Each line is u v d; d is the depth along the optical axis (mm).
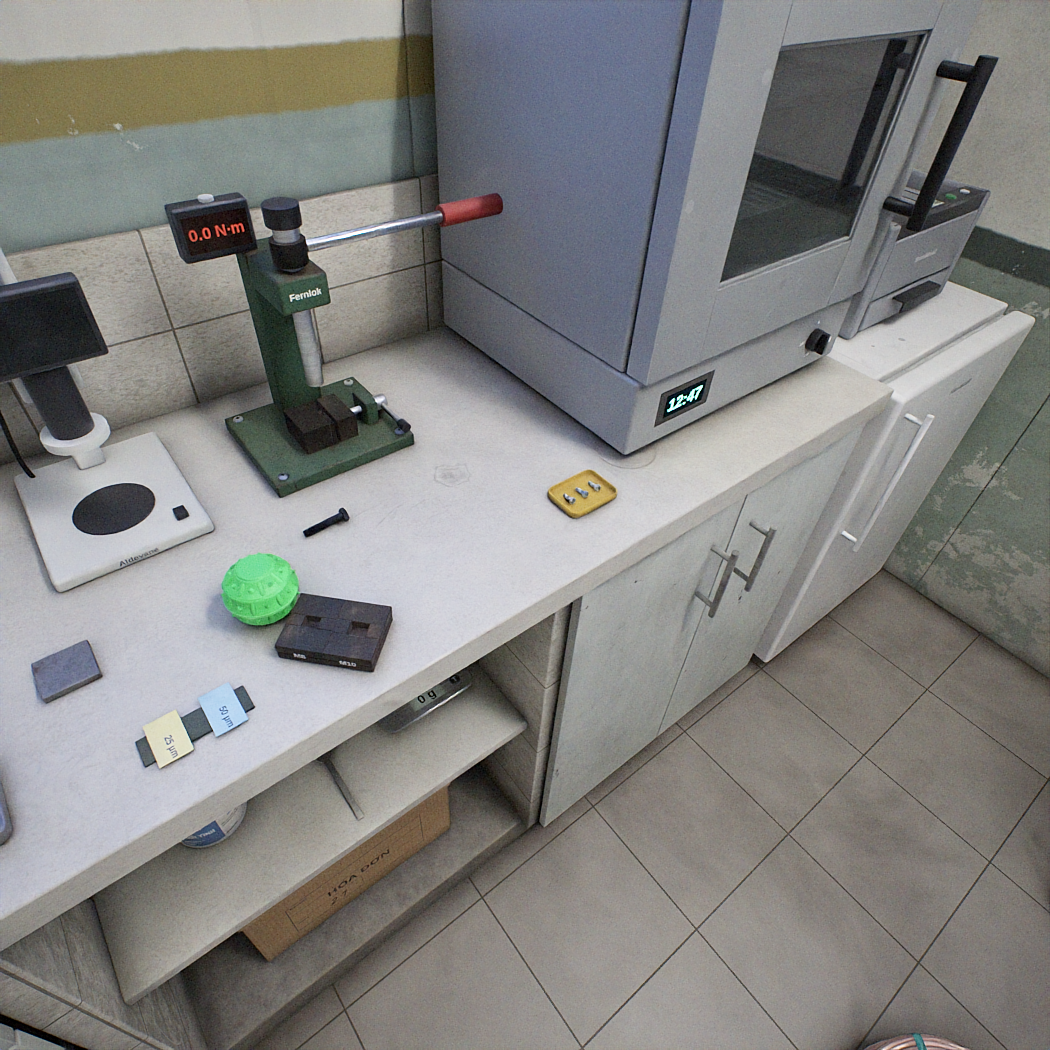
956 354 1271
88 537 761
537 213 855
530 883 1348
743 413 1034
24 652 669
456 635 708
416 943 1263
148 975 828
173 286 874
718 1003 1217
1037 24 1274
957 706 1691
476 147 898
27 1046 646
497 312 1018
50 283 603
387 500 855
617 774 1521
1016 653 1806
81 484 824
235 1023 1100
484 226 956
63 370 665
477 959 1249
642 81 656
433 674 697
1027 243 1423
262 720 628
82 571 726
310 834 957
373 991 1206
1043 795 1531
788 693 1696
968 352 1279
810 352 1096
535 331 961
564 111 751
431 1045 1155
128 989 817
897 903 1352
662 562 936
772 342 993
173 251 850
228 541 791
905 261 1237
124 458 864
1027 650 1779
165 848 580
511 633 753
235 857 931
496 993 1213
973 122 1412
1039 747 1618
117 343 871
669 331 794
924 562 1911
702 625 1227
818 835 1443
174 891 897
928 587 1933
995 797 1522
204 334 935
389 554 788
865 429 1227
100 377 882
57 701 633
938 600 1925
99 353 660
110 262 814
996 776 1559
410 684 679
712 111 631
